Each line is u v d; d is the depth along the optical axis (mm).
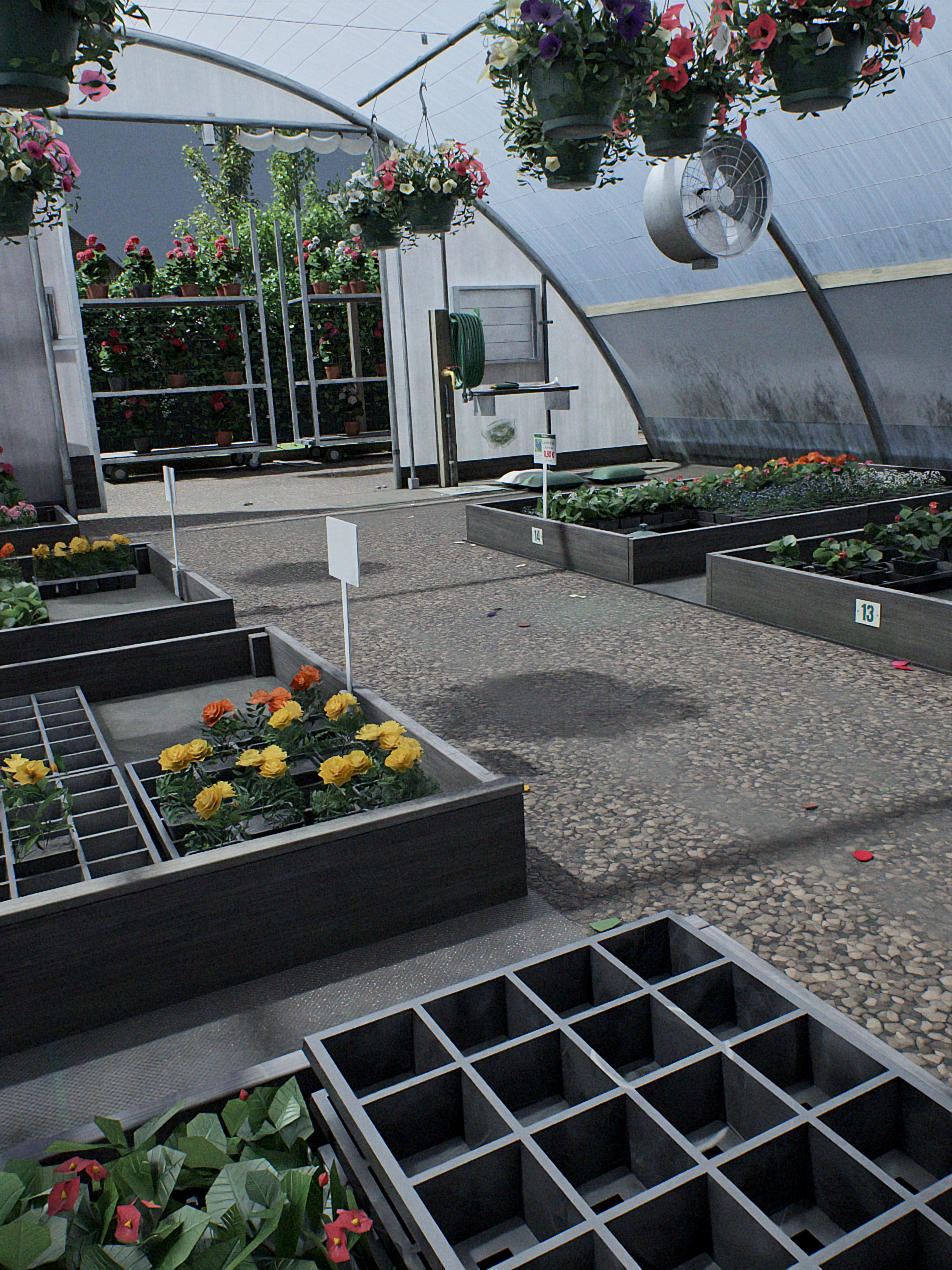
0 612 2519
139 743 1933
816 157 4181
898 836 1507
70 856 1336
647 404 6848
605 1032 811
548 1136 690
